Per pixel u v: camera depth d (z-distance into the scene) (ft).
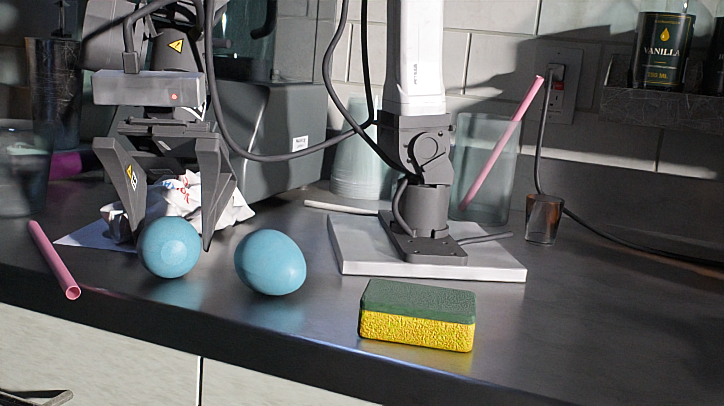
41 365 2.317
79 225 2.728
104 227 2.722
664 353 2.004
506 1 3.614
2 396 2.212
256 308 2.060
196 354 2.017
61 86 3.757
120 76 1.932
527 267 2.715
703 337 2.154
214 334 1.982
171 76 1.941
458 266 2.466
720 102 3.031
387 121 2.684
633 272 2.778
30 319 2.298
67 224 2.726
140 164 2.280
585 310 2.297
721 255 3.171
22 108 4.796
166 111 2.080
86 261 2.328
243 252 2.114
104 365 2.219
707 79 3.133
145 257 2.152
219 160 2.087
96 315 2.126
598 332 2.117
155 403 2.171
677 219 3.445
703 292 2.603
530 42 3.607
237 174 3.034
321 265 2.510
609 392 1.732
